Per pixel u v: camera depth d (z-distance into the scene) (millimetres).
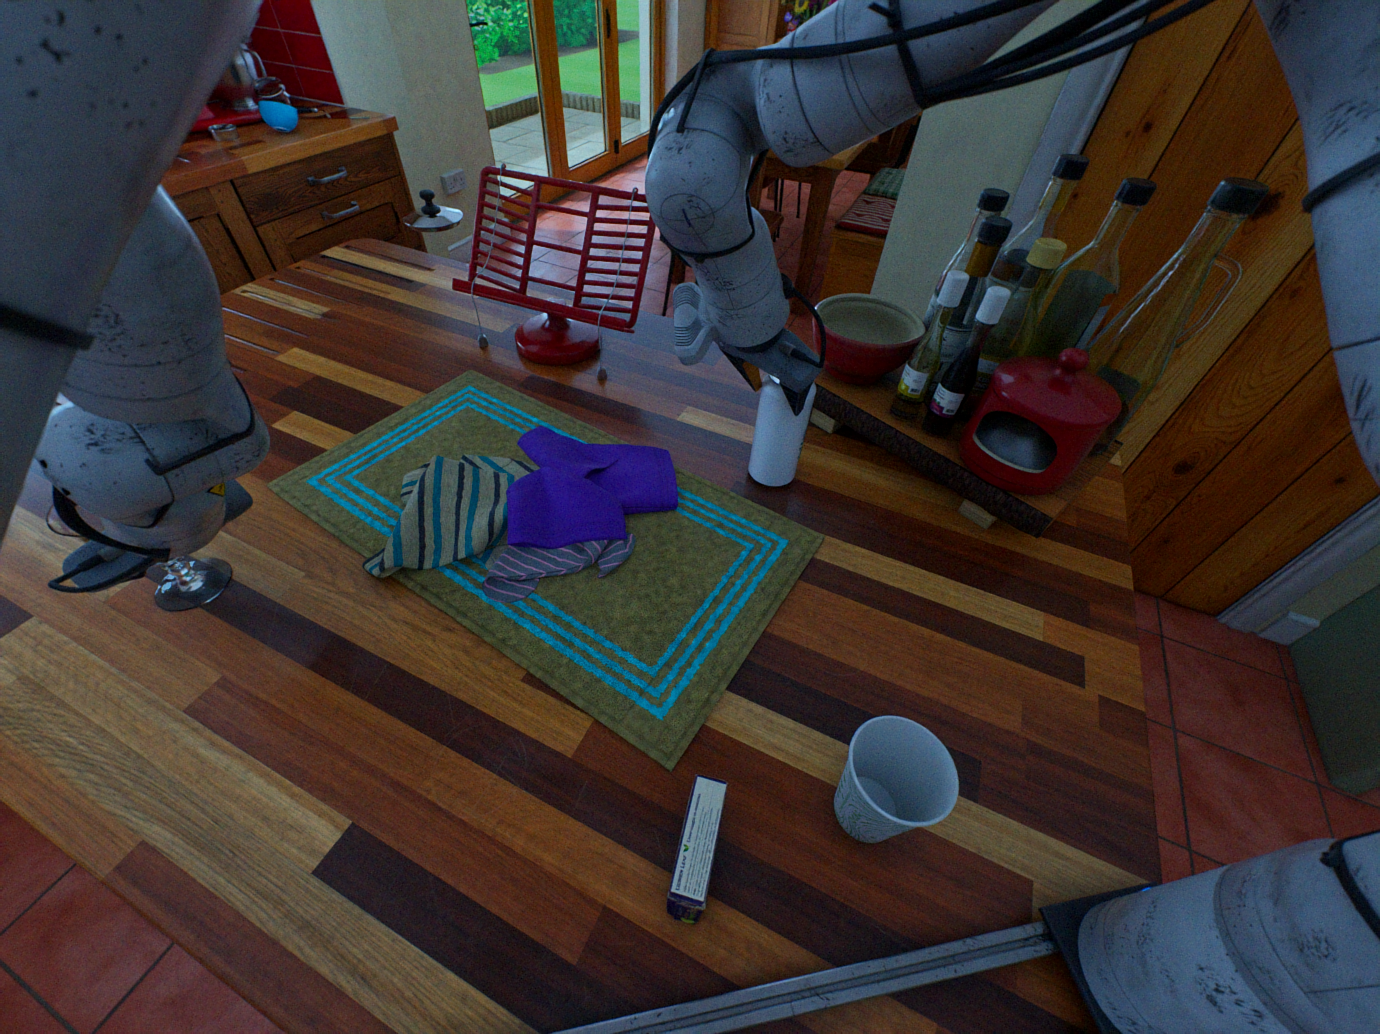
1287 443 1369
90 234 136
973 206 1329
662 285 3185
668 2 4383
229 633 602
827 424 867
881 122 320
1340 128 231
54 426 300
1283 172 1082
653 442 843
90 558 453
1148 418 1465
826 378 843
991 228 655
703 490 771
